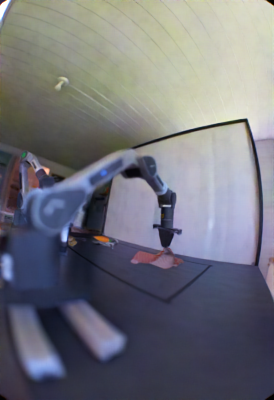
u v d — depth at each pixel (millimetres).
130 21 371
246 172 654
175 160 1021
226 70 595
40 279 147
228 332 119
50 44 460
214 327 140
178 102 1075
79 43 520
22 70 617
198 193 849
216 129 826
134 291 282
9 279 126
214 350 89
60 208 170
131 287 302
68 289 175
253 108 823
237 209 657
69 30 384
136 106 1219
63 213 174
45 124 1538
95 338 94
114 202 1394
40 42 407
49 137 1886
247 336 93
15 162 2298
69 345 90
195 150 920
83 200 203
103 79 901
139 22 377
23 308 101
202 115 1161
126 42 546
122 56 671
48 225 156
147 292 283
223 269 490
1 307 623
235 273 421
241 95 757
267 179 1100
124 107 1249
